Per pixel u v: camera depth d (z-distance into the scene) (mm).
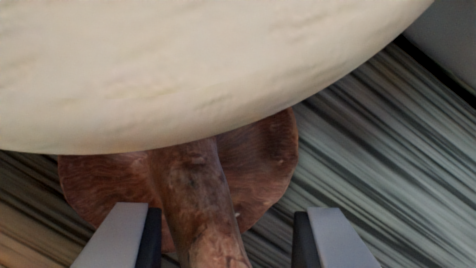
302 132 164
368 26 95
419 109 170
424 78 168
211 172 136
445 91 171
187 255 128
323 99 163
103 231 124
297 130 151
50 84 86
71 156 143
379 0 94
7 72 85
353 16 94
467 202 180
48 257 156
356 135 167
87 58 86
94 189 148
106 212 150
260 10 90
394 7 95
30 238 154
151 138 94
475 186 179
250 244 168
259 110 96
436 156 174
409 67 167
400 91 167
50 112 88
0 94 85
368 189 172
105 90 88
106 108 89
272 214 167
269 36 91
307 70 95
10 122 87
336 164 168
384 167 171
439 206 178
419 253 180
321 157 167
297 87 96
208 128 95
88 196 148
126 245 119
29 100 86
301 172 166
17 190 151
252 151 150
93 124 90
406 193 175
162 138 94
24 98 86
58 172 144
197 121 94
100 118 89
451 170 176
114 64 87
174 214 133
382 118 168
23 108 87
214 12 88
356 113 166
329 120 165
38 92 86
